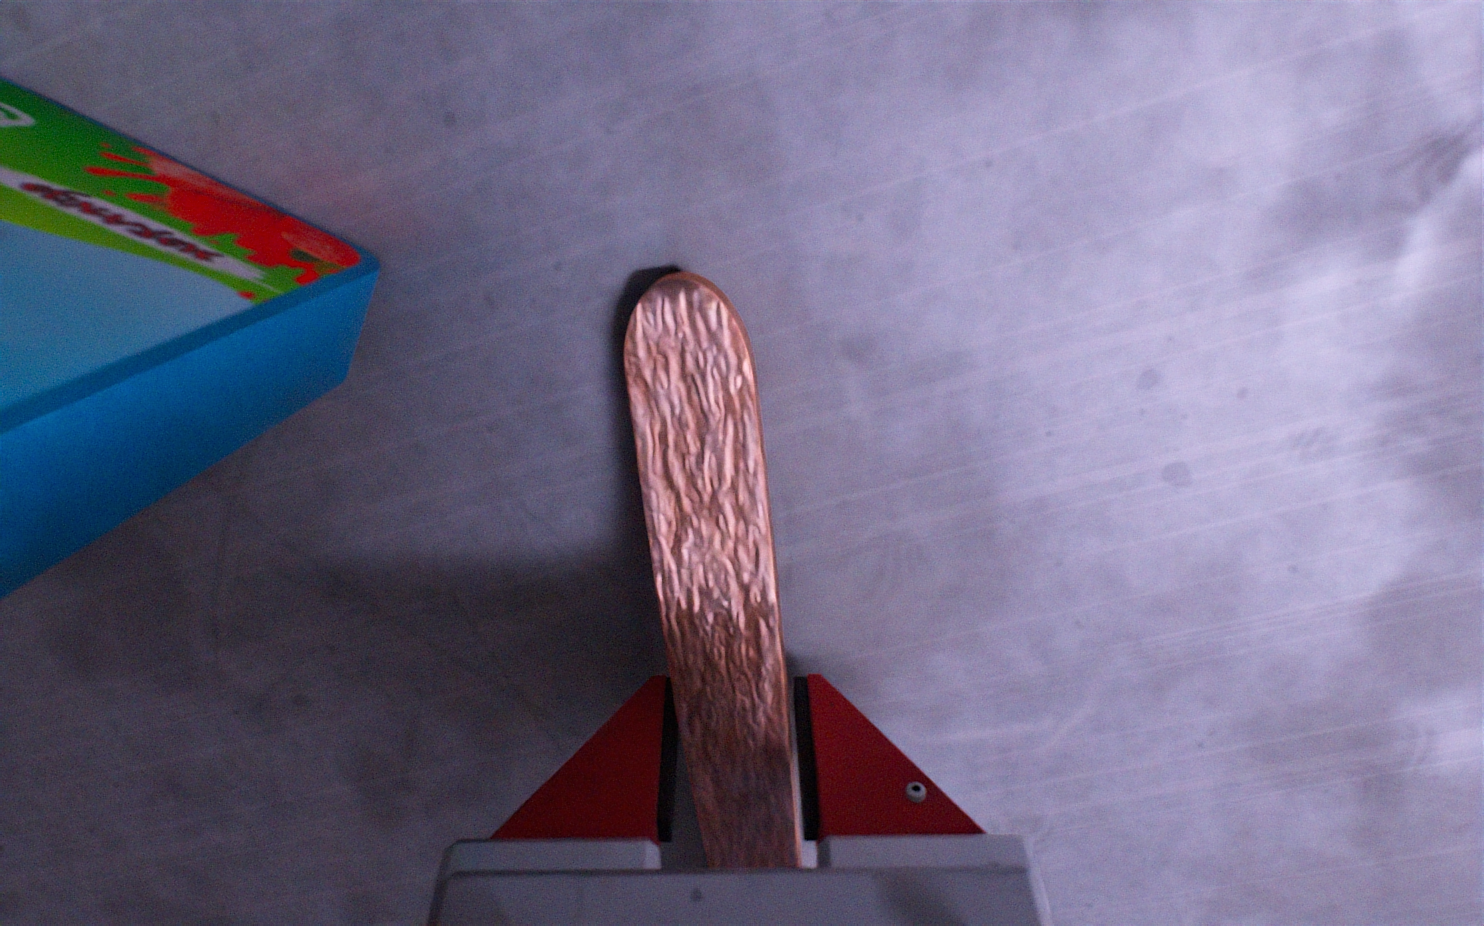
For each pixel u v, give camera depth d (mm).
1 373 78
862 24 120
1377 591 142
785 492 146
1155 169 123
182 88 131
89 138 127
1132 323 131
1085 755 159
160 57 130
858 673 157
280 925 195
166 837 189
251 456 153
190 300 102
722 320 130
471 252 136
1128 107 120
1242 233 125
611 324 138
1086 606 148
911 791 130
